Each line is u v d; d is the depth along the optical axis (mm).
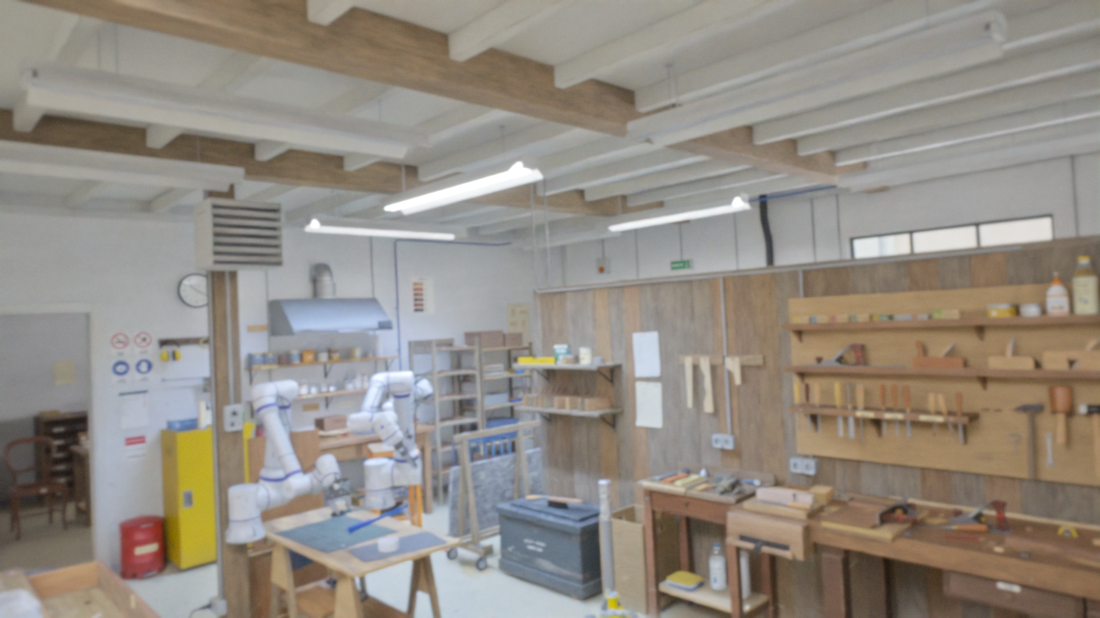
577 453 5231
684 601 4430
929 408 3426
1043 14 2785
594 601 4540
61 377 8501
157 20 2087
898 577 3583
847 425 3719
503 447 8348
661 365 4651
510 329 8517
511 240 8550
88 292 5513
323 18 2344
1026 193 5171
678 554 4579
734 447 4235
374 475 4445
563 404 5058
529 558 4900
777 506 3385
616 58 2894
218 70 2980
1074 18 2714
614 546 4464
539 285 8891
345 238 7064
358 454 6347
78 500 7339
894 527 3014
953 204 5524
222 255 3794
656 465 4697
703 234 7207
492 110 3485
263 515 4408
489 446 8203
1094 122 4518
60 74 2290
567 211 6170
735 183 5765
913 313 3471
